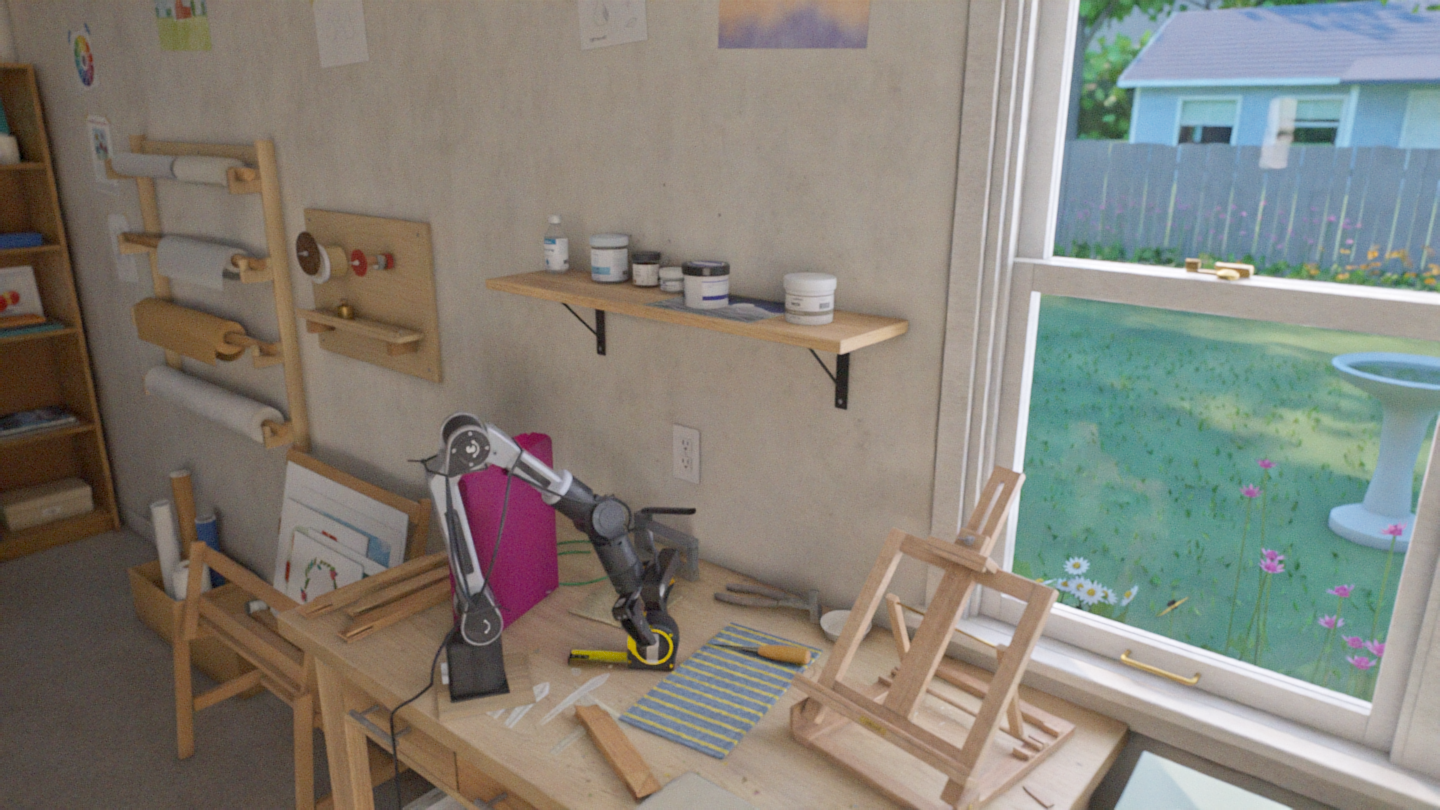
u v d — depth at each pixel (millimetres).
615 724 1424
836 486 1734
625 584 1546
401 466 2697
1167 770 1308
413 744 1619
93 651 3332
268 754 2803
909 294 1553
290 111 2657
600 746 1388
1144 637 1479
